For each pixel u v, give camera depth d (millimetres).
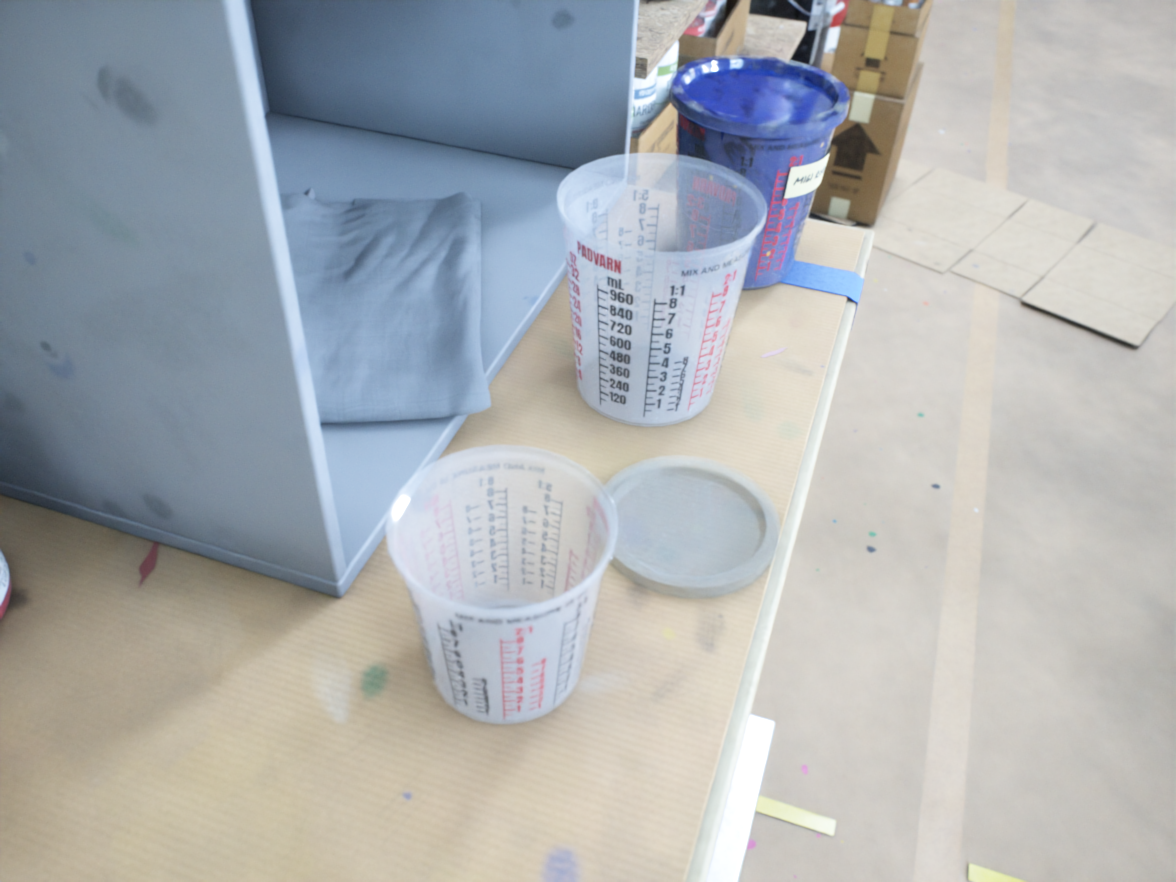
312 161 878
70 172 401
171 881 413
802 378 686
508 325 700
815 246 821
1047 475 1974
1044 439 2056
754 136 670
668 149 1380
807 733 1516
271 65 919
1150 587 1762
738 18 1639
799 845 1382
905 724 1534
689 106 753
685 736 472
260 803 440
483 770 456
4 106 391
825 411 667
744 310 746
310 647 503
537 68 836
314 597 528
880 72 2464
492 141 892
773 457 624
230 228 392
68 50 364
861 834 1397
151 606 519
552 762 460
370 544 545
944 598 1726
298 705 478
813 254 811
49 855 419
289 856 423
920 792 1449
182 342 442
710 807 450
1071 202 2851
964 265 2561
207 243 401
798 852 1374
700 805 446
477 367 631
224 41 340
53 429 517
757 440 635
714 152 695
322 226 776
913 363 2240
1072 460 2010
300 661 497
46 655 494
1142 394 2183
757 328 729
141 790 443
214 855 422
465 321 669
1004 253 2614
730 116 686
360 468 586
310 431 453
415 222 786
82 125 384
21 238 435
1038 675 1611
